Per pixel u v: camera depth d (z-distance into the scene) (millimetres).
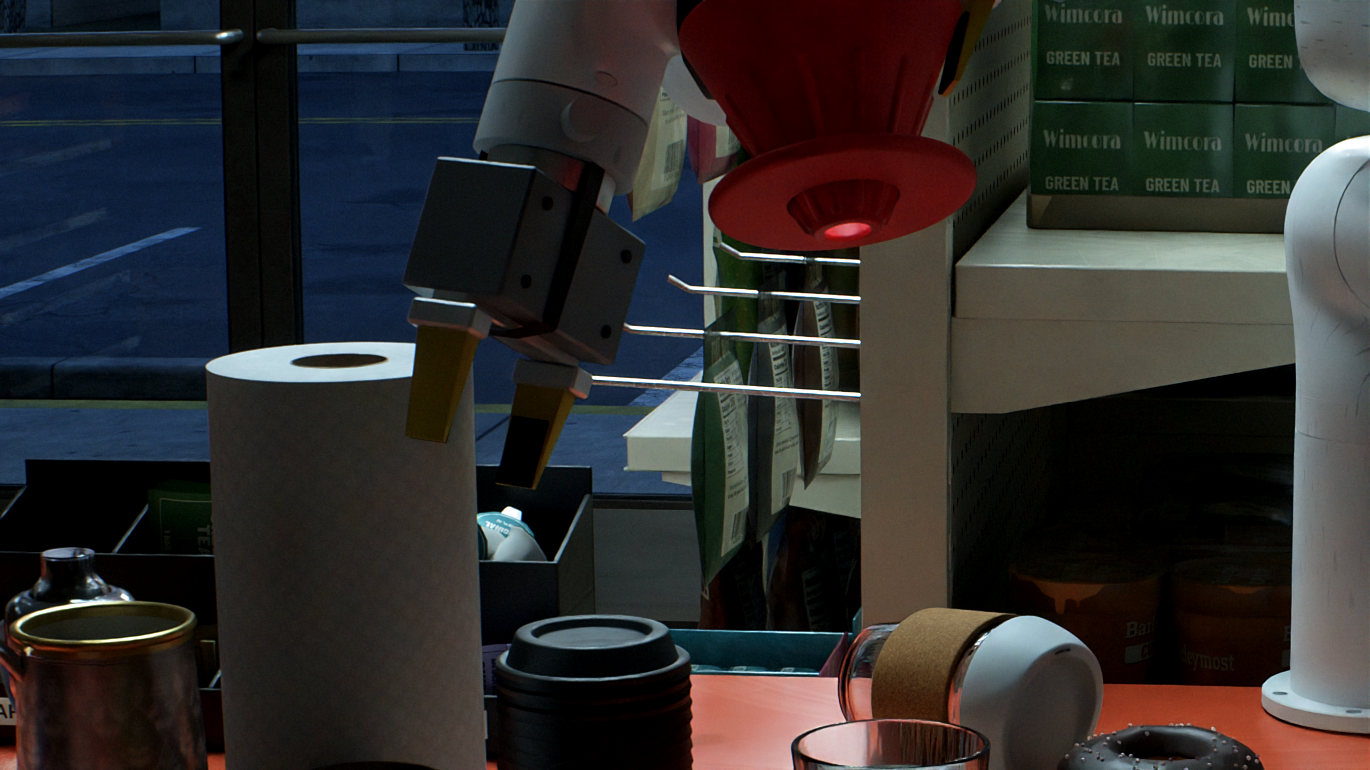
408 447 1499
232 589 1513
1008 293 1940
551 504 1892
